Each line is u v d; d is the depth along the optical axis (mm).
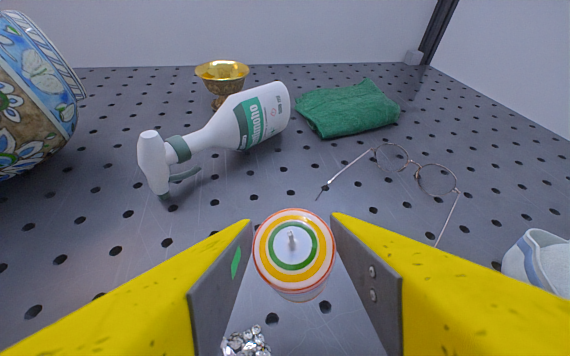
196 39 595
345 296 221
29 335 187
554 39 458
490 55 574
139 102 471
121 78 550
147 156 243
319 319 206
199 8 552
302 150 385
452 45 668
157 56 602
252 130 329
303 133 422
